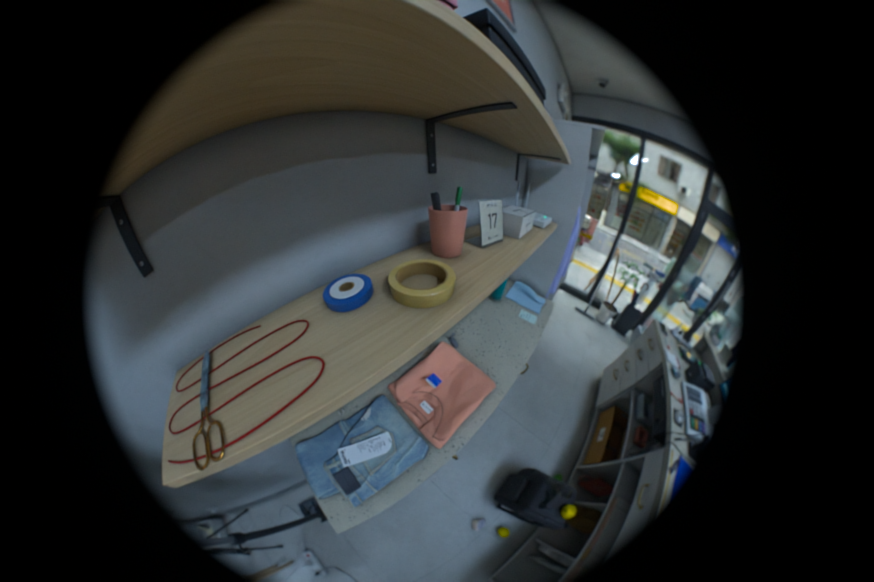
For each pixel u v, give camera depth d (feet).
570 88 1.971
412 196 1.097
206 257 0.457
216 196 0.386
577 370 4.034
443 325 0.690
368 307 0.795
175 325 0.391
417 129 0.825
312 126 0.503
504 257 1.115
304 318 0.758
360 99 0.452
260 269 0.688
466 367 1.902
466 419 1.511
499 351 2.135
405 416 1.598
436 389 1.780
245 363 0.536
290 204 0.653
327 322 0.731
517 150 1.481
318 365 0.555
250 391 0.439
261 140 0.398
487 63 0.207
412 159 0.937
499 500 1.753
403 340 0.635
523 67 0.279
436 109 0.633
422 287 0.890
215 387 0.413
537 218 1.788
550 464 2.234
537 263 2.743
